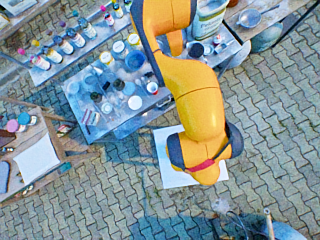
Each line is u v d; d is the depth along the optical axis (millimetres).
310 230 1521
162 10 341
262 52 1819
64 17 2371
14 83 2371
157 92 1127
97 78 1189
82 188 1963
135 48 1163
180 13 346
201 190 1733
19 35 2471
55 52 874
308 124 1642
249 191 1651
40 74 954
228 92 1821
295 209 1564
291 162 1623
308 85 1691
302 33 1772
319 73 1689
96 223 1879
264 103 1741
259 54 1822
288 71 1744
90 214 1903
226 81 1842
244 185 1666
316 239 1504
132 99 1146
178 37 500
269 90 1750
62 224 1945
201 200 1718
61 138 1881
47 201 2019
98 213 1888
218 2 961
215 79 303
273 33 1508
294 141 1644
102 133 1157
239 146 346
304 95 1686
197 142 354
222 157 360
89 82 1208
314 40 1741
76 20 2326
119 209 1853
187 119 304
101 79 1218
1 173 1295
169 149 372
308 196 1560
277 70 1764
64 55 943
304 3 1058
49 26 2396
